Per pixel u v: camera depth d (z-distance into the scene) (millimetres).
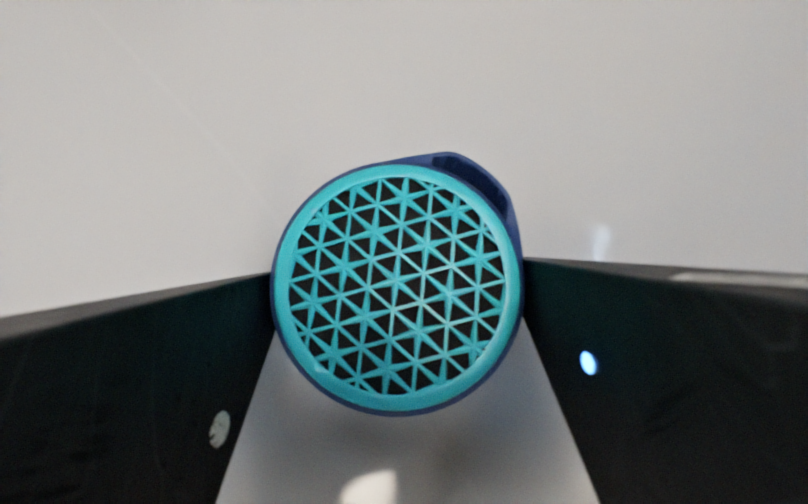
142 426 51
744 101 134
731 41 138
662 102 136
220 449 71
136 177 140
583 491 116
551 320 80
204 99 144
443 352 91
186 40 149
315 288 95
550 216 131
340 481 120
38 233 138
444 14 146
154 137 143
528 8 145
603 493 62
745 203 128
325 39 146
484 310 95
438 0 147
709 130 133
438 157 104
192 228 136
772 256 125
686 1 142
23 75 150
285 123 141
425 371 91
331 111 141
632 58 139
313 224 99
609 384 58
